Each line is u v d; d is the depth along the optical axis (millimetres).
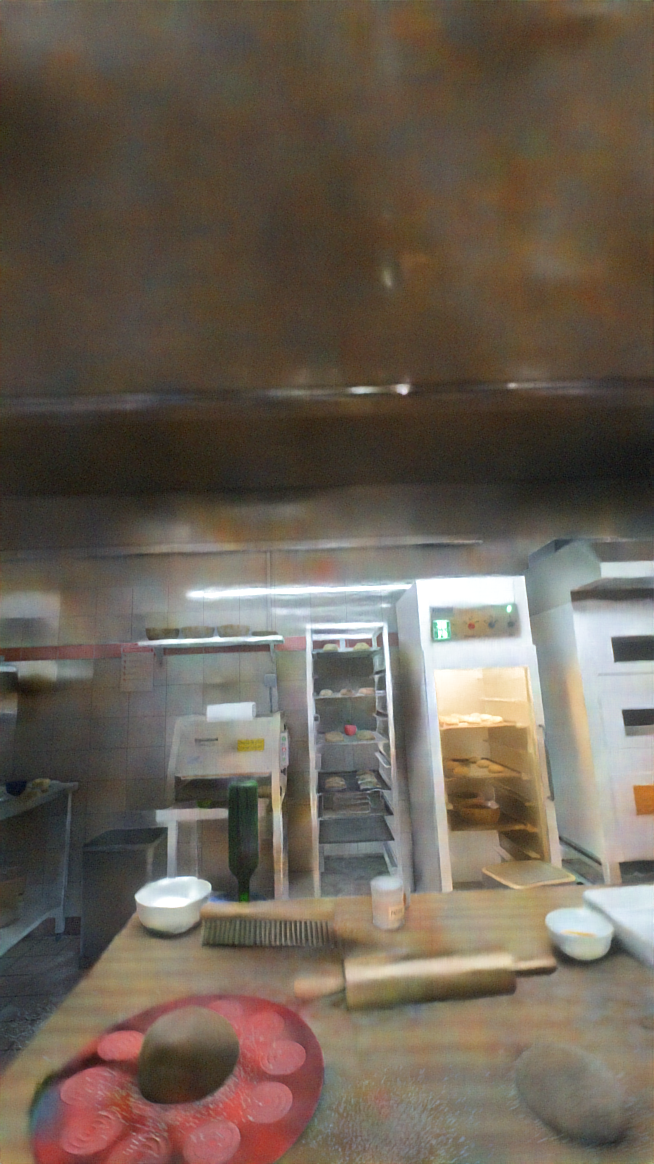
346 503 3746
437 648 2743
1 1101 690
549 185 1548
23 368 2298
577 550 2432
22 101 1276
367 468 3494
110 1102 665
